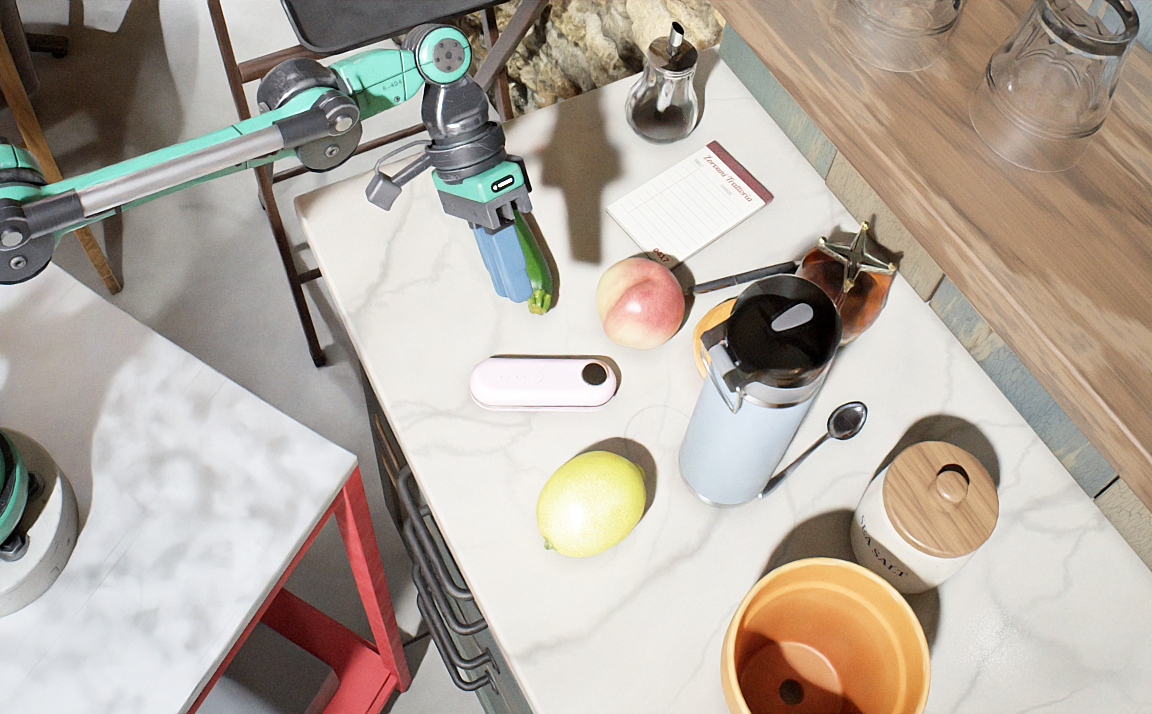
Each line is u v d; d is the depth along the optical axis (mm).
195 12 2397
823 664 731
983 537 727
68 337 859
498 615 744
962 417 912
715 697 716
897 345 963
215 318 1836
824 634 727
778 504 836
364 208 1007
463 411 867
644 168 1087
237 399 844
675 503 828
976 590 793
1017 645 761
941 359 956
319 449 823
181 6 2405
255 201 2037
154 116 2157
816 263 930
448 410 865
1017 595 792
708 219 1040
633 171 1083
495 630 738
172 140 2118
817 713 703
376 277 953
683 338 945
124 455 791
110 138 2098
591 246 1009
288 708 1179
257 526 768
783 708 703
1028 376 895
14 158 555
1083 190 592
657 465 852
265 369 1778
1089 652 759
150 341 870
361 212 1003
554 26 1801
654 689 716
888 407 914
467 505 806
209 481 788
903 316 988
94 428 803
